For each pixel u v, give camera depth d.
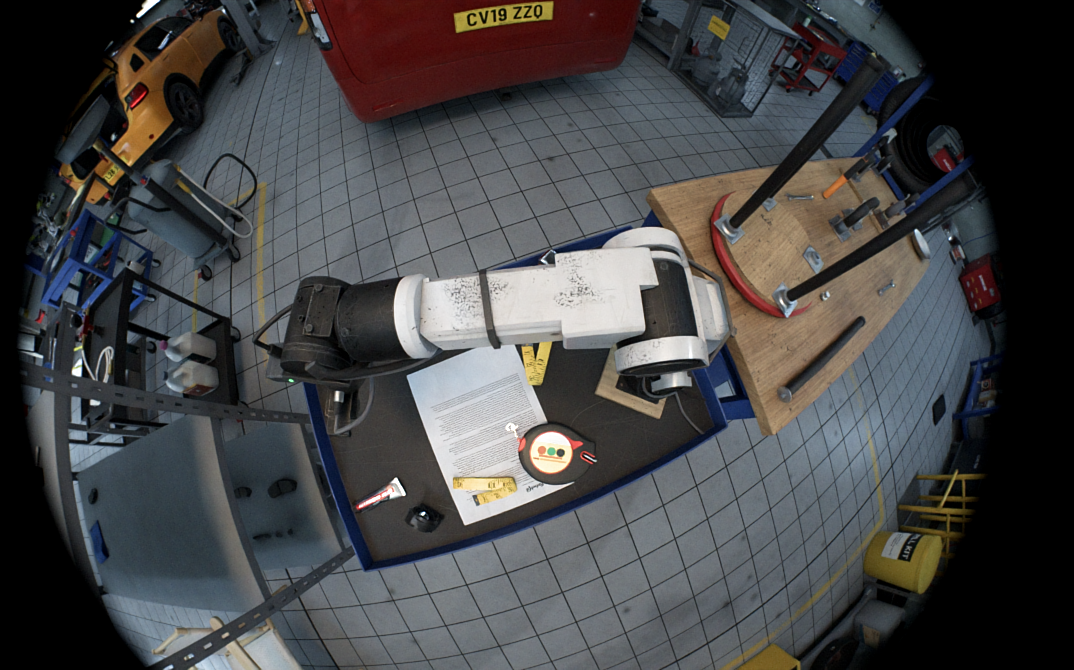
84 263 0.858
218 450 0.504
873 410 1.332
